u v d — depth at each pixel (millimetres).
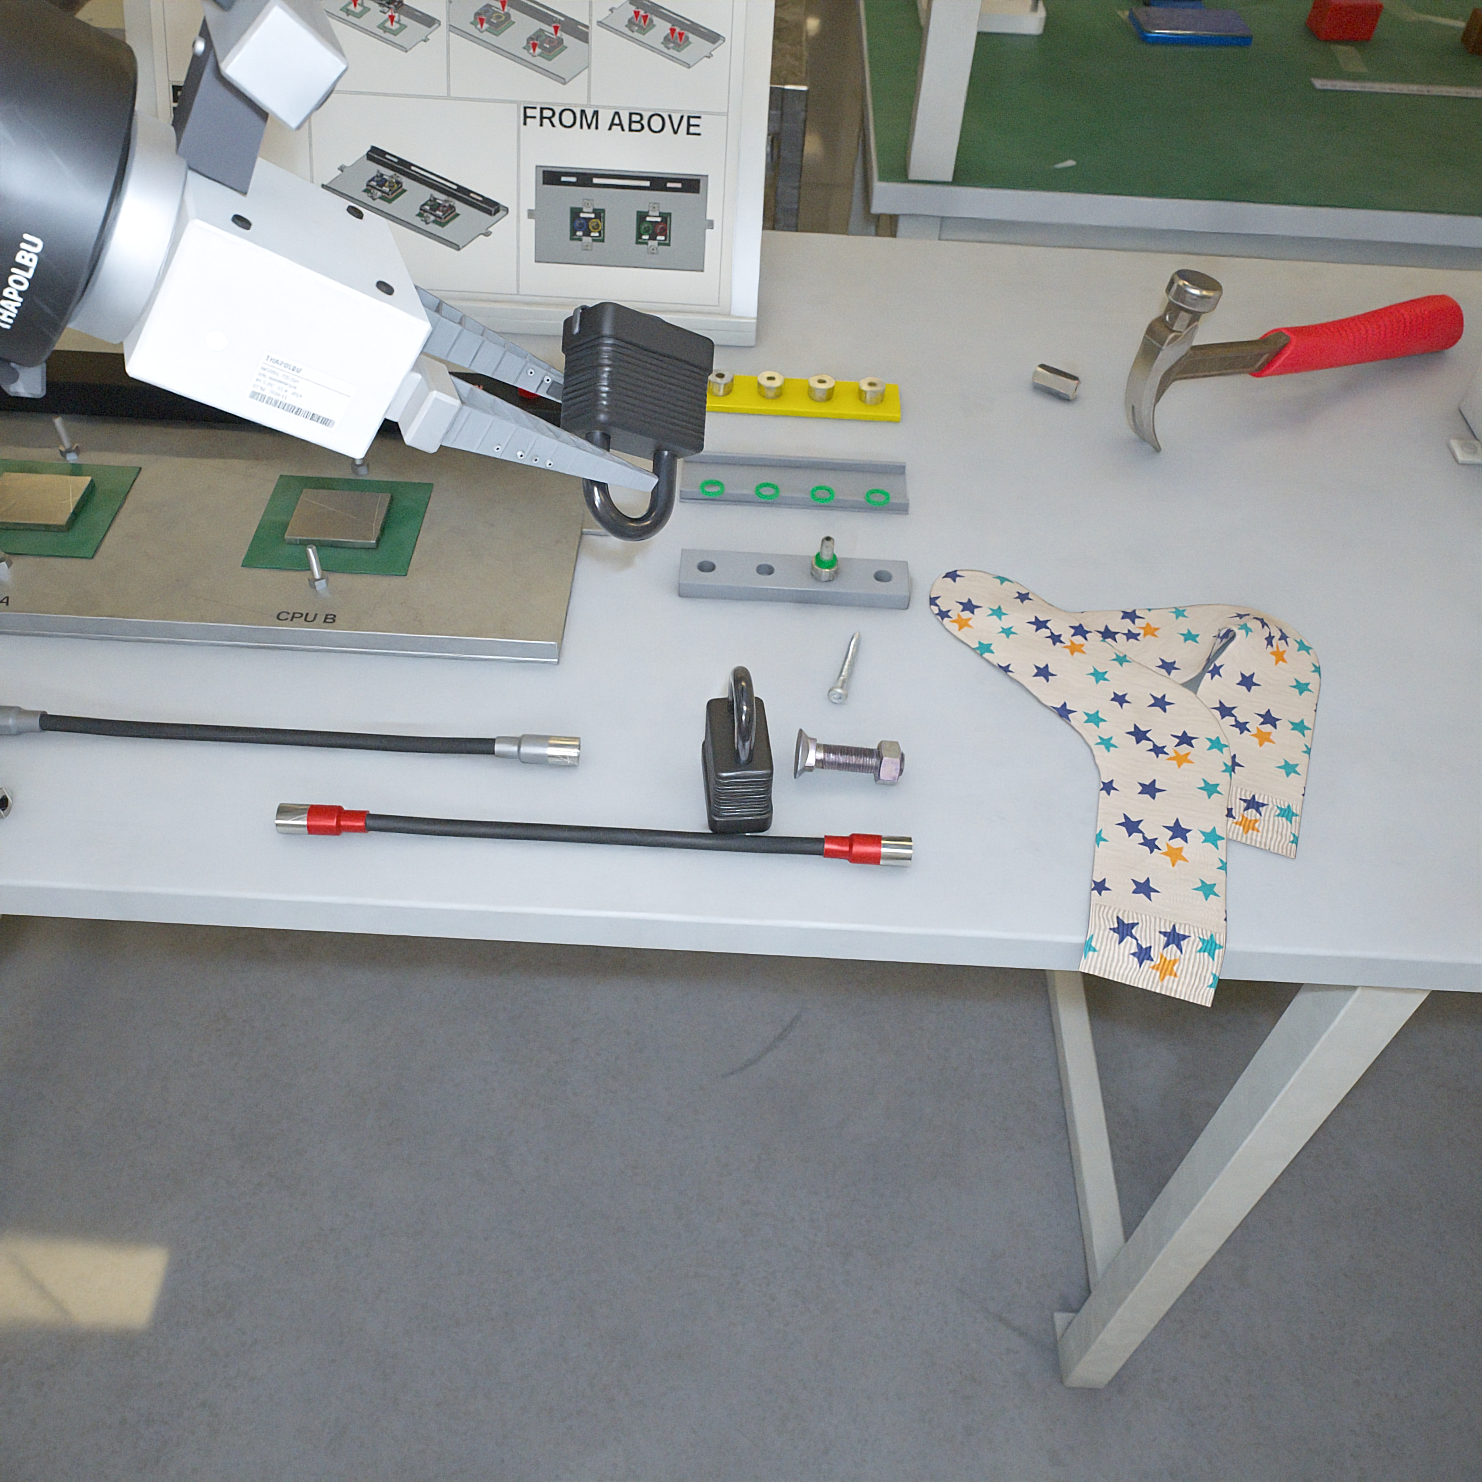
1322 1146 1445
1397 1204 1405
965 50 1105
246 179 403
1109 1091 1478
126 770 698
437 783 701
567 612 791
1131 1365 1285
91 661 750
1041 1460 1225
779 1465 1214
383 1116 1423
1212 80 1367
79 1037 1470
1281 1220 1388
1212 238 1250
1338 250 1254
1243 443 939
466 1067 1465
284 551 811
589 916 652
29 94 349
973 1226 1370
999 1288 1329
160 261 389
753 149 962
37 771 695
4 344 385
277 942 1562
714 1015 1522
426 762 710
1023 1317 1311
